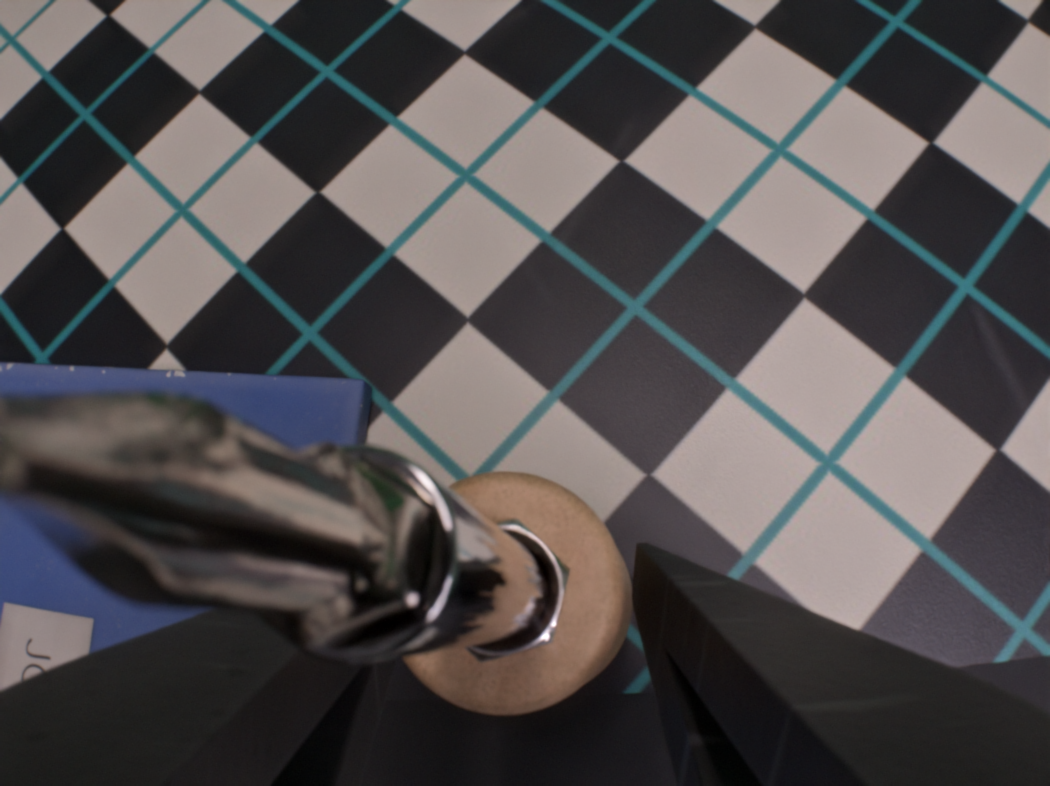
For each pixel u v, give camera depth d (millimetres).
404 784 179
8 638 192
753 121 215
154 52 251
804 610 81
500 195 218
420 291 213
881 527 182
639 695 179
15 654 191
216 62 245
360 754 91
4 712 52
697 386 197
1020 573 174
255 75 242
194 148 237
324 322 214
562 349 204
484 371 205
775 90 217
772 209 207
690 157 214
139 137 241
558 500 88
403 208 221
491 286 211
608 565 85
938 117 209
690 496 190
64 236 235
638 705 178
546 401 201
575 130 221
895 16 219
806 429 190
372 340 211
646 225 210
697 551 186
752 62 220
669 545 187
